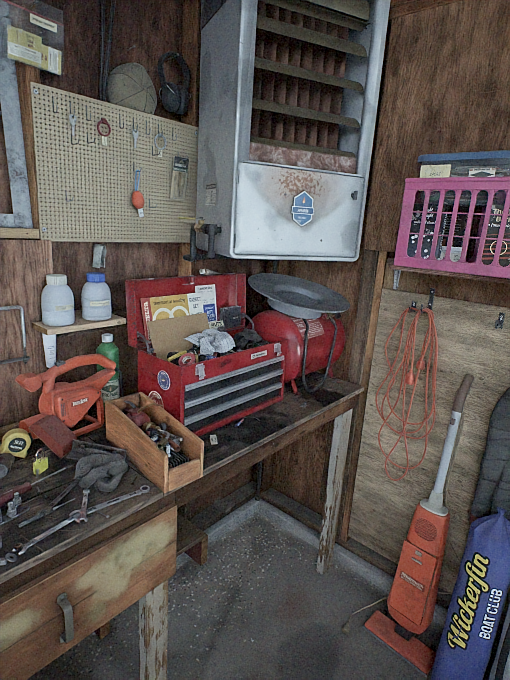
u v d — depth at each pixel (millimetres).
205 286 1626
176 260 1807
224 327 1687
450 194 1361
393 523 1916
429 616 1642
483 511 1524
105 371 1404
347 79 1426
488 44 1421
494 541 1380
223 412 1447
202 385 1322
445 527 1598
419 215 1362
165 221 1610
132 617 1770
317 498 2322
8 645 847
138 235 1536
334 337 1839
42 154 1240
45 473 1123
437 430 1720
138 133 1452
